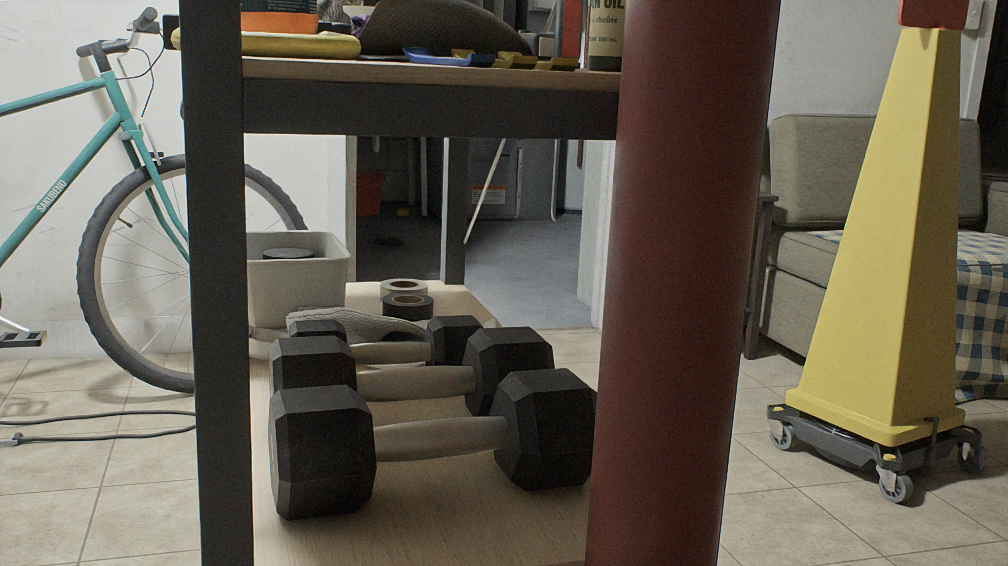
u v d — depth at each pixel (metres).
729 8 0.501
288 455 0.713
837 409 2.180
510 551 0.713
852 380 2.159
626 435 0.573
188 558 1.696
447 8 0.711
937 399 2.172
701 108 0.514
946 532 1.922
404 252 4.378
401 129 0.581
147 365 2.388
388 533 0.731
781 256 2.931
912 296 2.059
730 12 0.502
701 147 0.519
